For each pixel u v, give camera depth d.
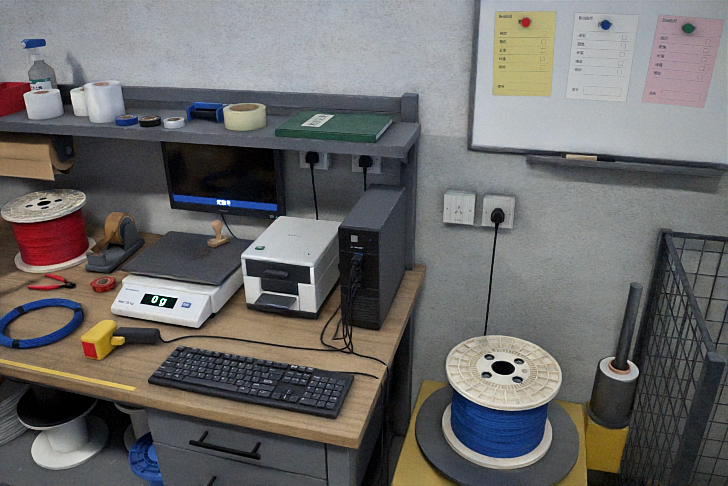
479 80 1.593
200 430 1.362
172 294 1.588
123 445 2.010
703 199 1.576
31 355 1.454
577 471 1.597
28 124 1.709
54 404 1.877
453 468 1.552
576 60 1.508
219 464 1.394
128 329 1.474
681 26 1.412
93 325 1.573
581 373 1.892
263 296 1.575
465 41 1.573
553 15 1.479
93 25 1.836
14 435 2.027
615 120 1.543
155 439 1.419
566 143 1.601
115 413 2.152
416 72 1.640
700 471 1.928
